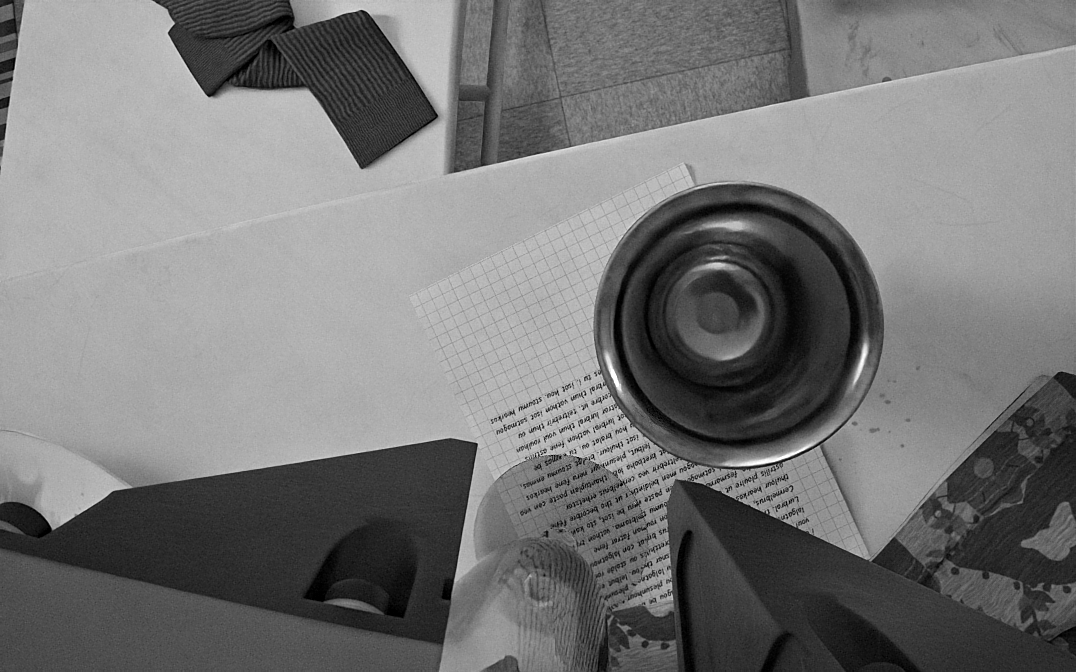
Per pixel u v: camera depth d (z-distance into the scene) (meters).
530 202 0.351
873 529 0.331
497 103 0.908
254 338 0.364
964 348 0.329
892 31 0.817
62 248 0.698
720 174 0.342
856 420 0.333
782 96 1.074
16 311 0.380
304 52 0.653
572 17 1.109
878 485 0.332
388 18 0.666
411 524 0.081
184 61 0.684
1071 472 0.306
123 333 0.372
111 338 0.373
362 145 0.662
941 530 0.313
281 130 0.675
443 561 0.073
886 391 0.332
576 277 0.347
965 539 0.311
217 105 0.683
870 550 0.331
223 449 0.365
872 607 0.081
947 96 0.332
